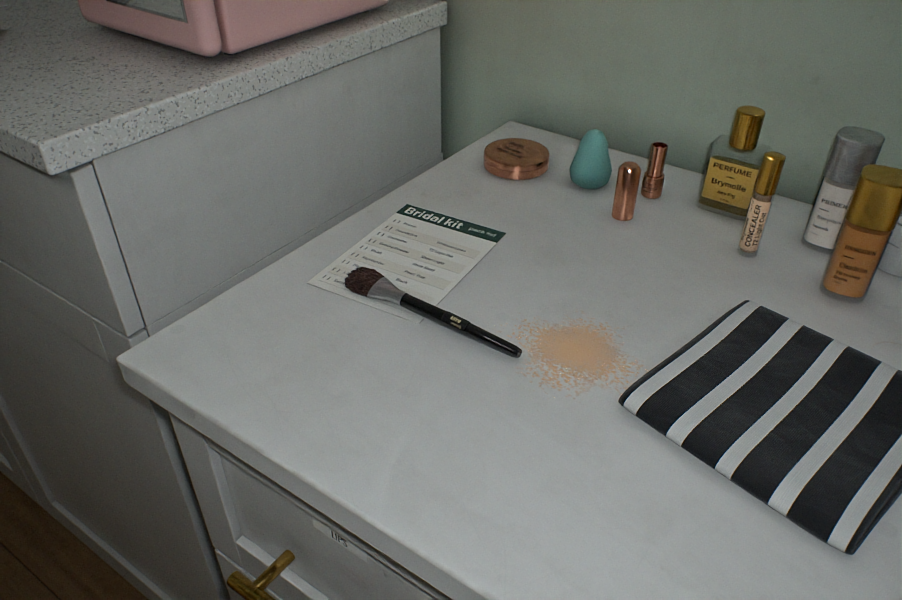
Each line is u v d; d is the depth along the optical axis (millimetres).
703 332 512
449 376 486
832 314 549
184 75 606
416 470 420
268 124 668
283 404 462
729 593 360
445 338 518
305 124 707
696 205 684
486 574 366
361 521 397
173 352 501
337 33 709
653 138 764
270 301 550
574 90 790
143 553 1003
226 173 647
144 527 930
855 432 440
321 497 412
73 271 617
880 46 605
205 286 673
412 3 804
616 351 509
